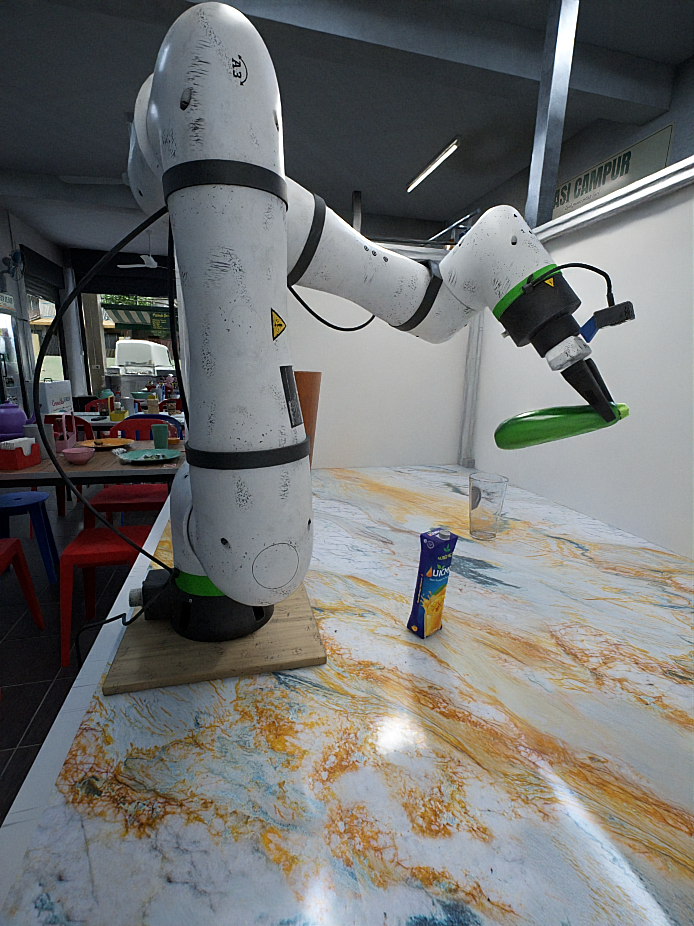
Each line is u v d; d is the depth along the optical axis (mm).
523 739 462
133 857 342
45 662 1666
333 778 413
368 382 1657
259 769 420
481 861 346
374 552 926
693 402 915
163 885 325
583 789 408
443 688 533
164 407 4552
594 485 1176
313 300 1540
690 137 3056
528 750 449
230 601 593
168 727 466
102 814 374
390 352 1651
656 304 989
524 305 596
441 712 496
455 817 379
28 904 311
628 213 1051
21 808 381
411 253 1555
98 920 303
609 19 2738
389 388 1683
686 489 935
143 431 2575
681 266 931
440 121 3901
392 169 4857
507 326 634
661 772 427
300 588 739
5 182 5115
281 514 406
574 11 2091
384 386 1676
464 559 902
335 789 402
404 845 356
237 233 346
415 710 498
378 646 611
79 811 377
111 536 1768
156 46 3068
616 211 1066
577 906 318
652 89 3126
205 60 313
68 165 4957
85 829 362
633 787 411
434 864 343
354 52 2694
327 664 571
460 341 1710
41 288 7767
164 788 399
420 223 6442
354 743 452
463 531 1060
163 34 2955
